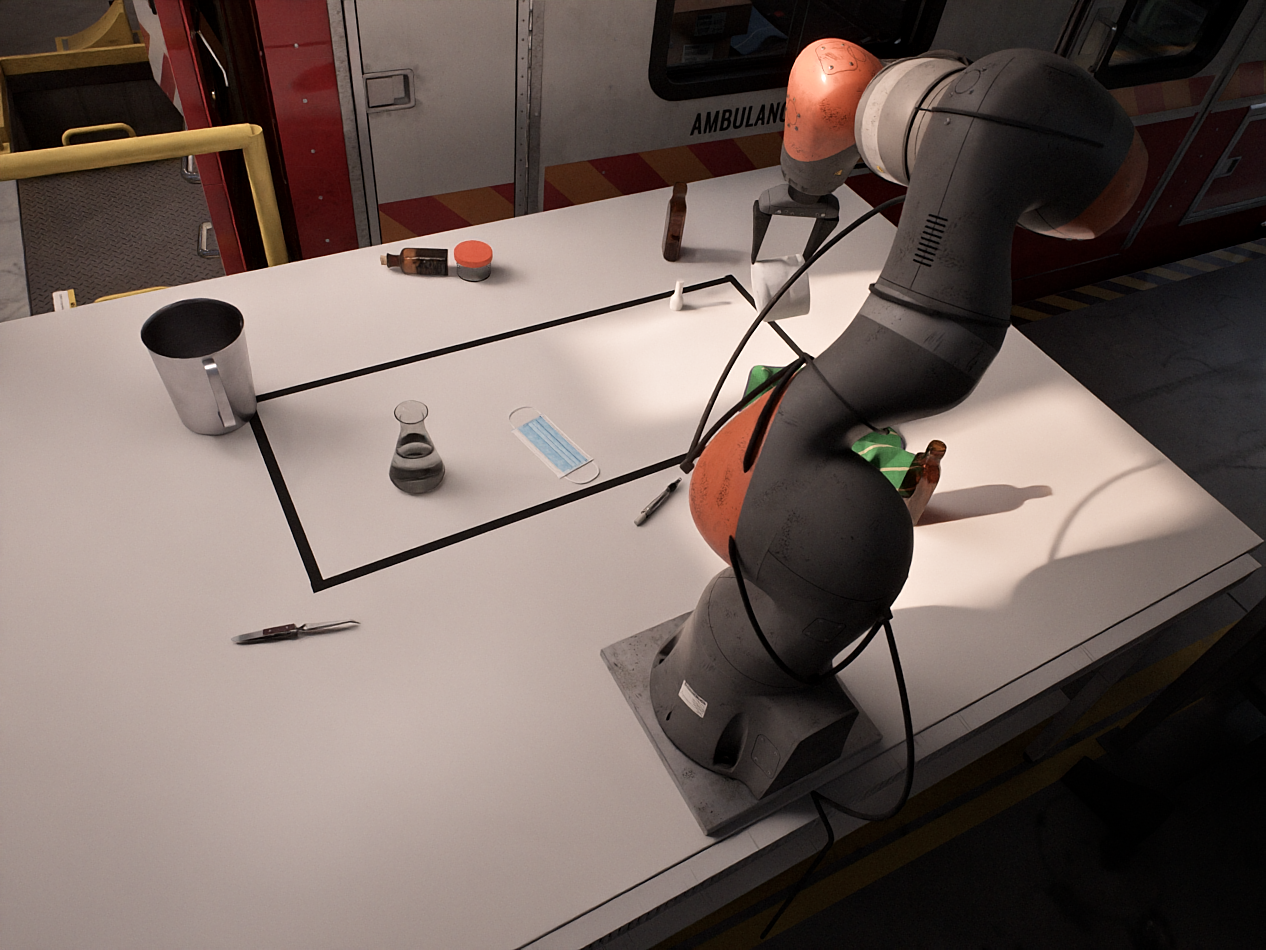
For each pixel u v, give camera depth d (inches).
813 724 40.32
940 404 34.12
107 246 120.68
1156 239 149.36
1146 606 55.48
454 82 76.60
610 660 48.14
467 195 84.89
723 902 64.97
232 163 83.39
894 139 38.45
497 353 64.36
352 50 70.87
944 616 53.31
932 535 57.42
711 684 42.28
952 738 48.18
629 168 91.14
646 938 62.81
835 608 34.95
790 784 44.62
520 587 51.44
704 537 37.47
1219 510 61.77
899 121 37.94
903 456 60.53
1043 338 129.70
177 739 43.47
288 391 59.65
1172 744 87.82
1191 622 98.15
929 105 37.15
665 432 60.93
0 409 55.96
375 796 42.73
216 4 86.31
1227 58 123.05
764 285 55.93
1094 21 105.93
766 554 34.83
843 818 70.08
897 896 75.40
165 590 48.80
